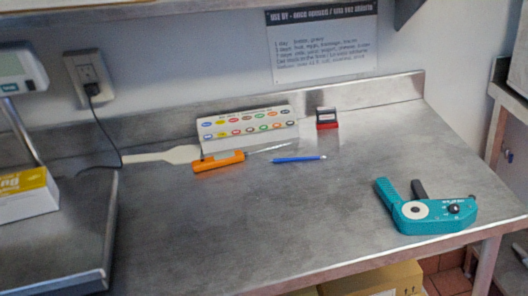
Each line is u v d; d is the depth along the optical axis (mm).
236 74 1202
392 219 981
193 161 1114
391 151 1187
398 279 1471
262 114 1214
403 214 933
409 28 1293
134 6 797
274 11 1138
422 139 1234
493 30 1391
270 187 1066
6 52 823
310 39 1210
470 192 1055
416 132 1263
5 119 1077
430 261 1949
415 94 1404
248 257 892
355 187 1067
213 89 1204
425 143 1219
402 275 1484
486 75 1482
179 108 1181
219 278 850
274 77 1238
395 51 1320
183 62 1139
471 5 1316
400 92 1382
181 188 1061
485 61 1448
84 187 946
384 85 1348
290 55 1217
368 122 1304
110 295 817
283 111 1228
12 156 1110
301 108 1300
